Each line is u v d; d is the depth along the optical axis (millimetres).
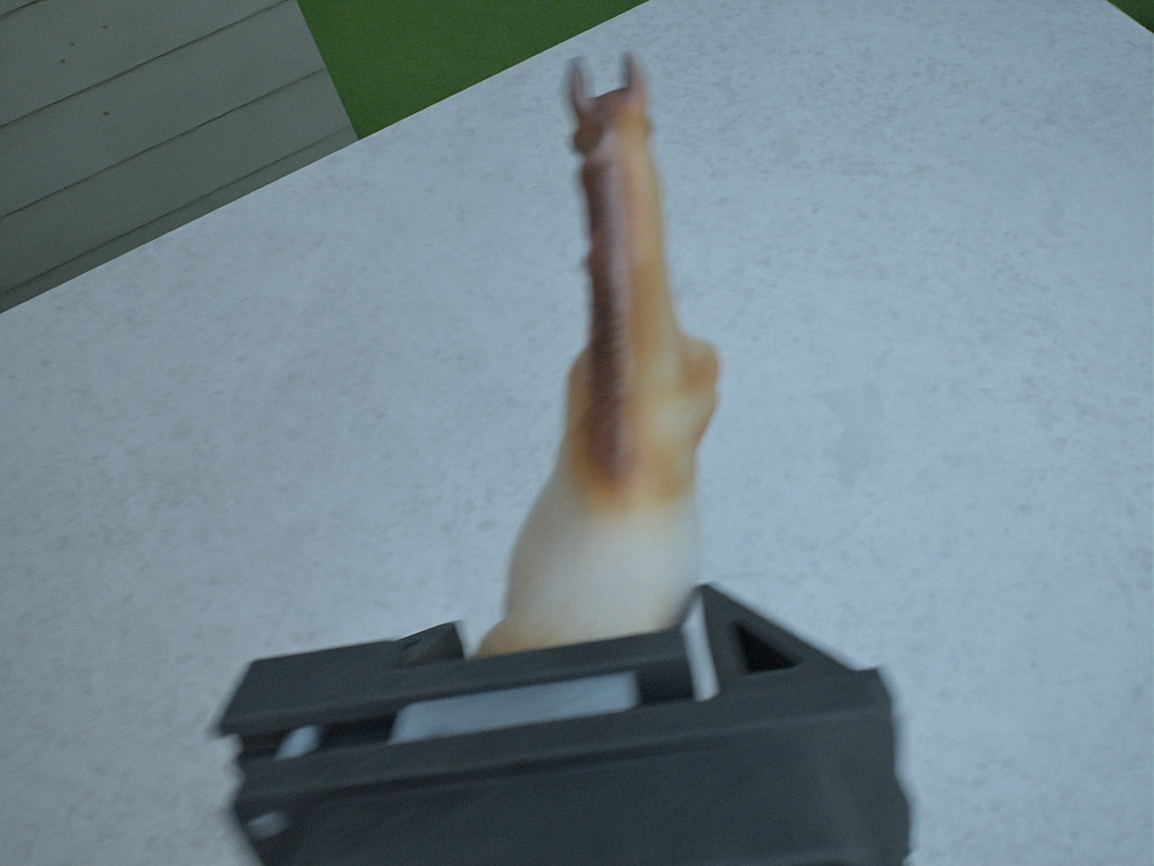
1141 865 333
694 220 492
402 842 105
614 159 155
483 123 538
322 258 497
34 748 382
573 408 177
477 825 106
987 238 472
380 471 433
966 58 535
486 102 546
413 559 410
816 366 443
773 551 400
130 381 468
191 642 399
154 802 368
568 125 532
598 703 121
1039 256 464
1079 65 526
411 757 114
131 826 365
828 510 407
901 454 418
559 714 120
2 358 481
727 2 573
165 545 422
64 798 372
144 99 1003
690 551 182
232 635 399
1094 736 355
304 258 498
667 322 169
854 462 418
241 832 117
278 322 479
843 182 497
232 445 445
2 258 1073
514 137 530
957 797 348
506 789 110
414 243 498
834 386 437
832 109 523
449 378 455
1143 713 358
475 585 402
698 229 488
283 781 115
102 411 460
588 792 107
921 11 556
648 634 130
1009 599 383
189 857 358
